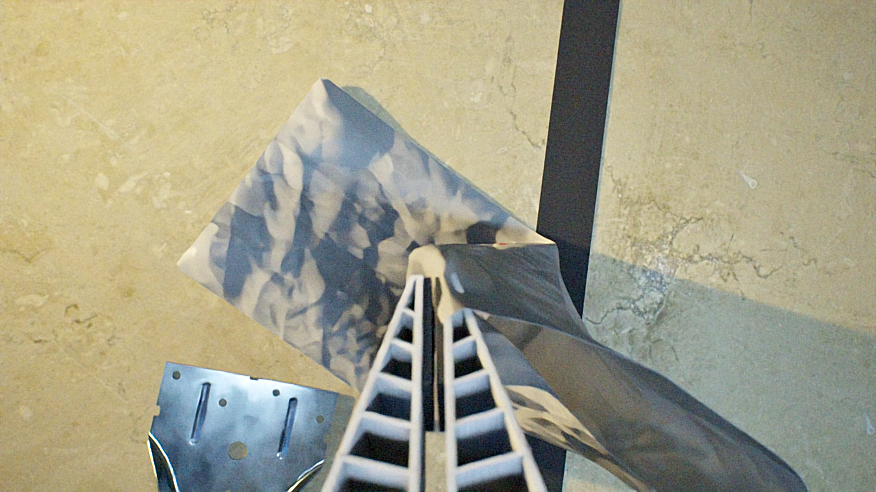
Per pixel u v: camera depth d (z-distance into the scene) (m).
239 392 0.327
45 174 0.317
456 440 0.120
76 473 0.316
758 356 0.373
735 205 0.373
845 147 0.385
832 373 0.380
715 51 0.373
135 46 0.325
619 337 0.361
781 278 0.377
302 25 0.337
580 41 0.361
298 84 0.337
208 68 0.330
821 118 0.383
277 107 0.335
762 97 0.377
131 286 0.322
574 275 0.357
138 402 0.321
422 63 0.347
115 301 0.320
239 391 0.327
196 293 0.326
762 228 0.375
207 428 0.324
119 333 0.320
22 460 0.312
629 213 0.363
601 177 0.361
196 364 0.326
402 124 0.344
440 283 0.149
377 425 0.120
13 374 0.313
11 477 0.312
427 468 0.342
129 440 0.320
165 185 0.325
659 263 0.365
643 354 0.363
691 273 0.368
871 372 0.384
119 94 0.323
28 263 0.315
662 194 0.366
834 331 0.381
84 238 0.319
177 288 0.325
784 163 0.379
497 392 0.123
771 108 0.378
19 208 0.315
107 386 0.319
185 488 0.322
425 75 0.347
